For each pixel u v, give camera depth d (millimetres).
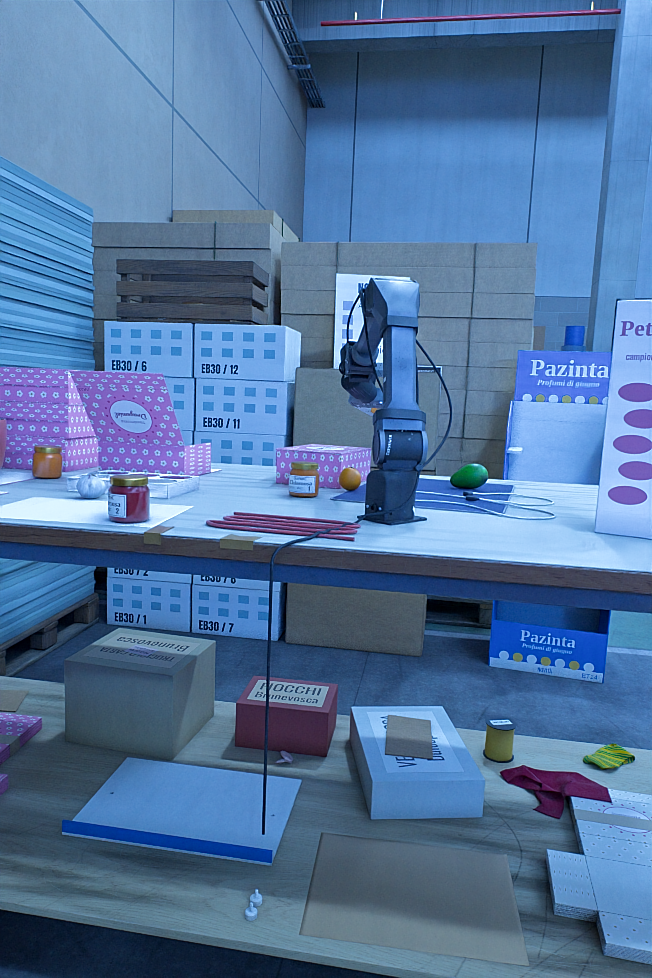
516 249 3089
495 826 1480
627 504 1096
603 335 7711
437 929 1184
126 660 1737
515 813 1530
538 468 3029
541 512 1315
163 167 5088
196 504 1238
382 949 1136
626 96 7351
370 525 1105
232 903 1225
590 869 1319
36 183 2518
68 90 3787
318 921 1190
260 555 949
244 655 2864
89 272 2933
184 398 2965
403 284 1194
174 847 1355
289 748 1746
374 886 1282
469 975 1092
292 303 3291
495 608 2979
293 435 2884
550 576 890
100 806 1482
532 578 894
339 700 2476
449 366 3208
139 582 3114
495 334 3156
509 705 2494
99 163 4168
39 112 3538
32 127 3488
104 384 1488
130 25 4444
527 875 1330
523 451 3039
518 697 2566
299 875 1303
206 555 962
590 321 7948
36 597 2693
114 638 1886
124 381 1470
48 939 1353
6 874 1273
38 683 2093
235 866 1321
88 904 1208
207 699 1878
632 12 7236
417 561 915
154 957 1321
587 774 1706
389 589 978
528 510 1334
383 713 1791
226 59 6300
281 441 2917
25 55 3395
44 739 1764
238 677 2639
